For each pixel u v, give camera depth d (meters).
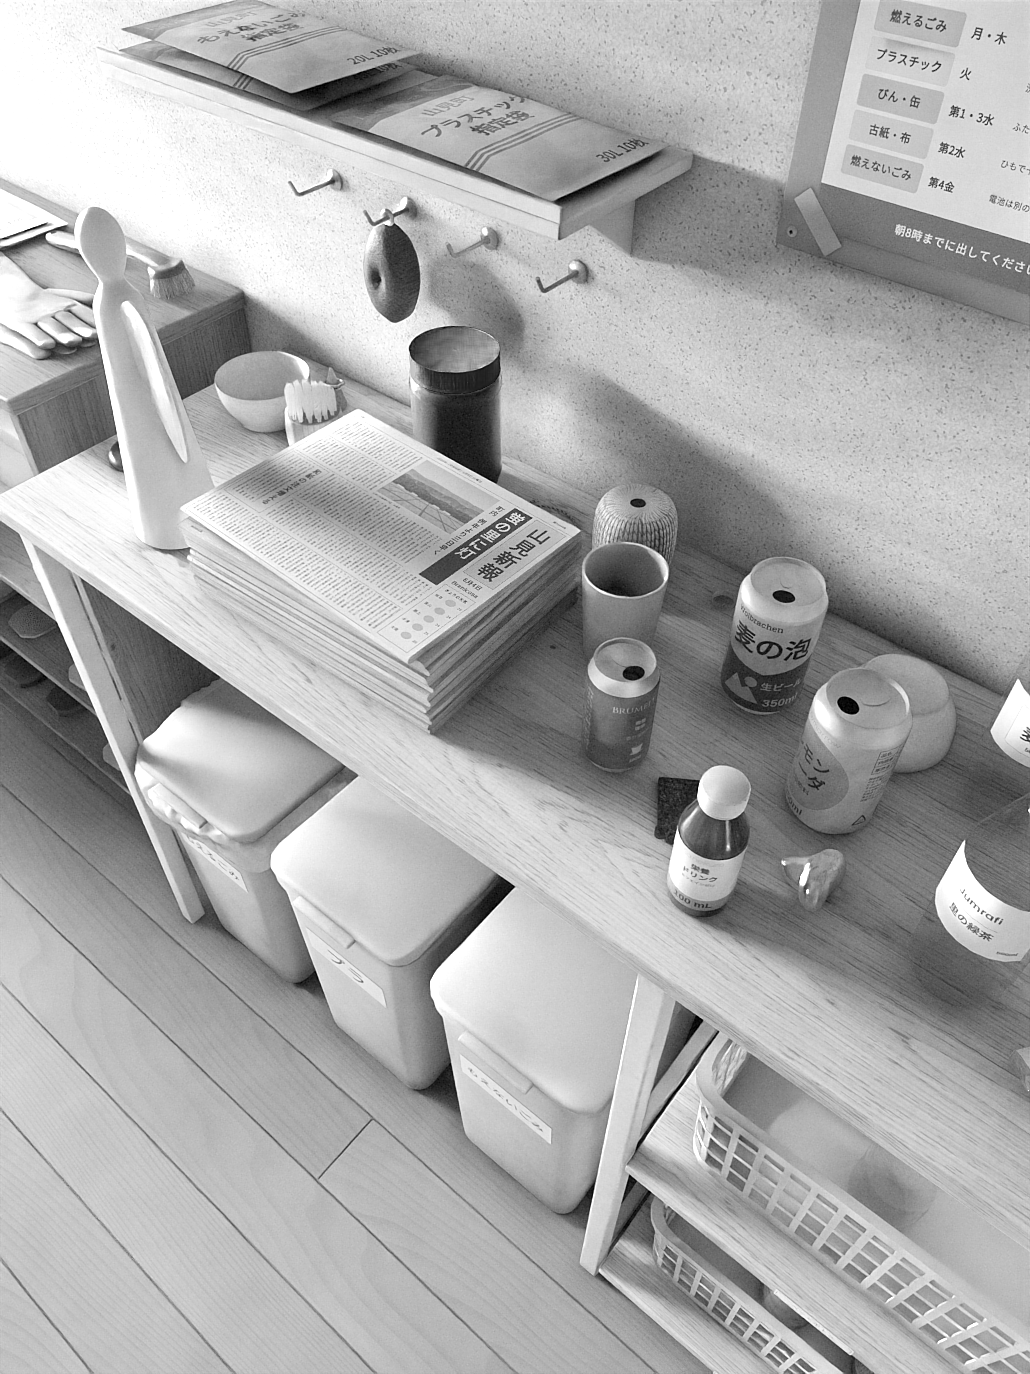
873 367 0.779
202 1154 1.381
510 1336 1.243
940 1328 0.847
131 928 1.607
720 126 0.749
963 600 0.845
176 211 1.230
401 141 0.756
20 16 1.208
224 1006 1.522
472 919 1.225
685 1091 1.033
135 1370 1.216
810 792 0.743
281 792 1.268
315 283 1.142
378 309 1.027
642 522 0.908
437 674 0.793
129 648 1.366
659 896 0.734
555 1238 1.317
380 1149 1.388
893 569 0.871
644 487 0.941
